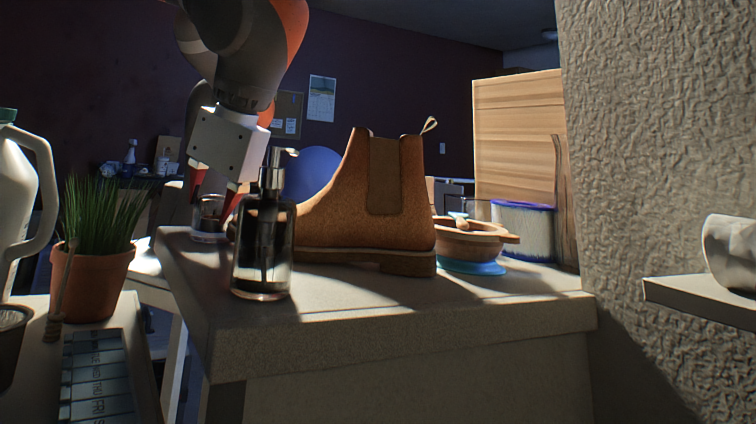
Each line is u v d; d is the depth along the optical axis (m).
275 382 0.379
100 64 3.552
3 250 0.516
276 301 0.428
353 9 4.506
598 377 0.525
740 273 0.365
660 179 0.511
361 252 0.576
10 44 3.309
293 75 4.285
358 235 0.585
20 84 3.273
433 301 0.470
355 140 0.635
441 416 0.438
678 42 0.524
